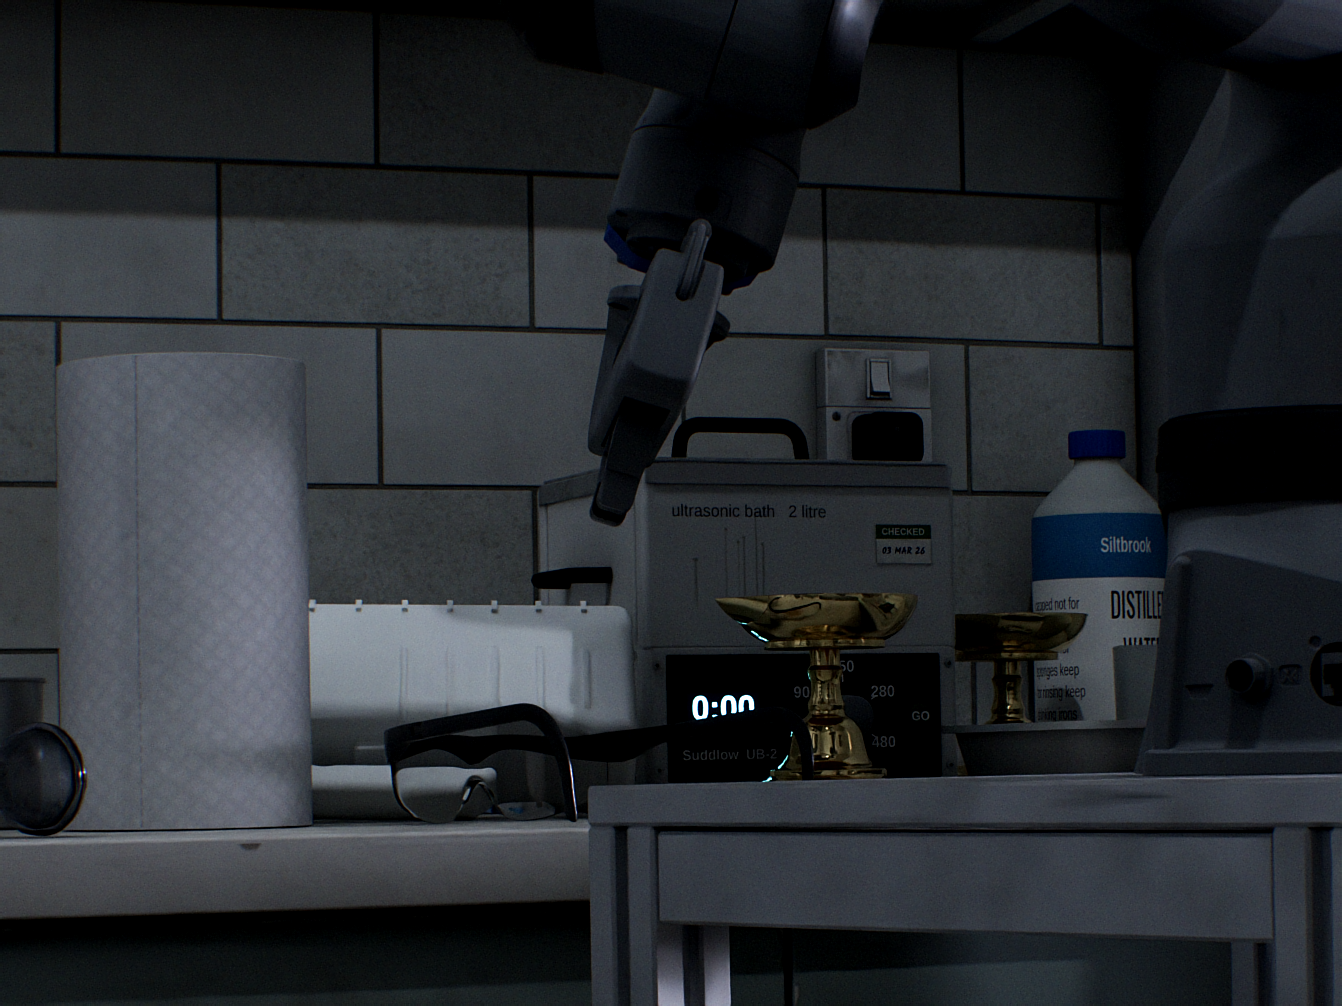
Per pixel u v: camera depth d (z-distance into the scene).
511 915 1.592
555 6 1.681
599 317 2.242
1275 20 1.346
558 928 1.601
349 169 2.181
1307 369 1.356
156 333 2.132
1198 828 1.597
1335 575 1.326
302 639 1.747
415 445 2.194
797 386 2.294
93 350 2.117
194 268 2.142
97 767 1.708
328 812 1.848
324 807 1.846
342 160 2.179
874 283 2.316
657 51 1.694
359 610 1.900
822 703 1.883
